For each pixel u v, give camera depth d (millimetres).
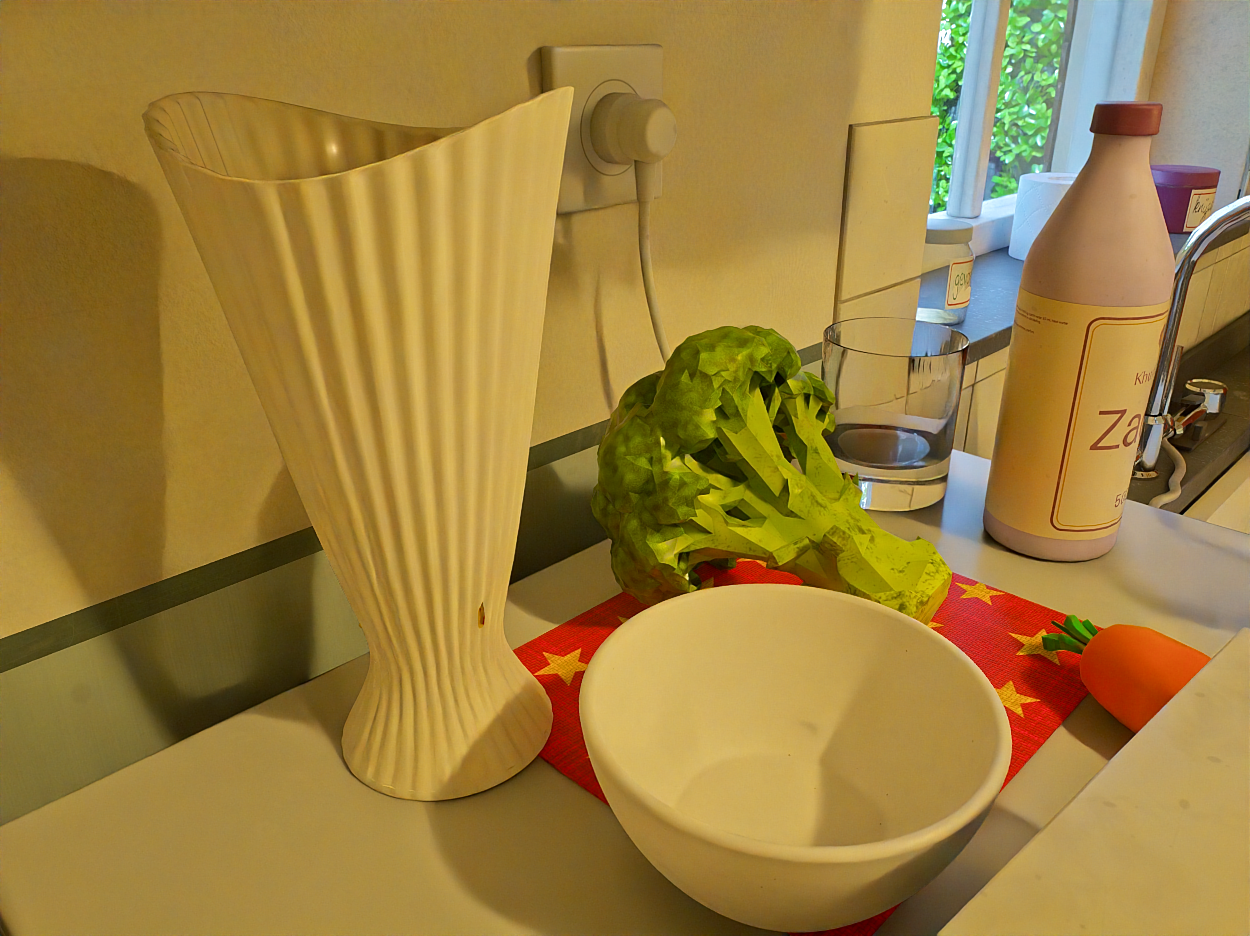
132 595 431
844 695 376
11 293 364
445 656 367
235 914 326
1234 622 485
